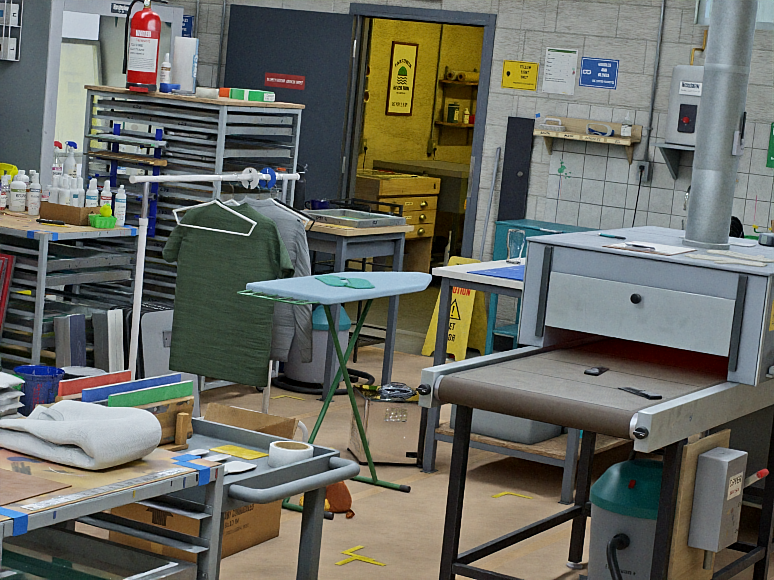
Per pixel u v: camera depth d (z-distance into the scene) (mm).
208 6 12205
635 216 10725
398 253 9502
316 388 9302
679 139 10164
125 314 7896
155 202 8613
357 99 11719
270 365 7703
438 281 14561
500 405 5116
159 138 8575
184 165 9200
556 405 5032
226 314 7303
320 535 4110
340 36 11596
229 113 9080
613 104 10753
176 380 4222
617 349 6071
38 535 3724
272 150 8813
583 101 10851
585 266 5764
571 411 5005
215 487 3558
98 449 3376
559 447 7552
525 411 5078
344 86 11614
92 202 8001
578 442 7386
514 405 5091
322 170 11730
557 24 10901
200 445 4199
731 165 6049
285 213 7377
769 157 10271
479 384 5169
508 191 11117
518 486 7630
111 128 8759
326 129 11694
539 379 5325
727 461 5189
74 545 3676
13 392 3758
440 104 15357
